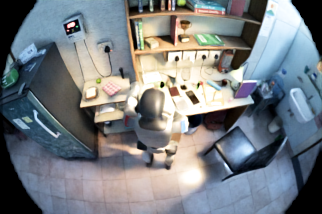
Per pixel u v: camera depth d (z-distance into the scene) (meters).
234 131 1.457
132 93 0.991
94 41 1.108
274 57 1.579
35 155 1.599
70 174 1.535
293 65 1.446
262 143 1.802
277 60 1.635
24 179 1.294
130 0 0.869
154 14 0.817
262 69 1.768
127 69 1.461
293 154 1.531
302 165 1.462
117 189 1.495
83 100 1.302
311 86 1.151
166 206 1.394
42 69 0.766
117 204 1.380
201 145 1.838
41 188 1.304
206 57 1.248
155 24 1.088
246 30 1.142
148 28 1.109
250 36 1.113
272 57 1.577
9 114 0.644
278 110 1.944
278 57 1.583
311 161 1.450
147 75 1.436
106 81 1.438
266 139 1.833
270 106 2.152
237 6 0.836
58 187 1.387
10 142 1.620
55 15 0.767
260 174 1.535
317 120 1.035
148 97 0.616
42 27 0.793
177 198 1.452
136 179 1.584
